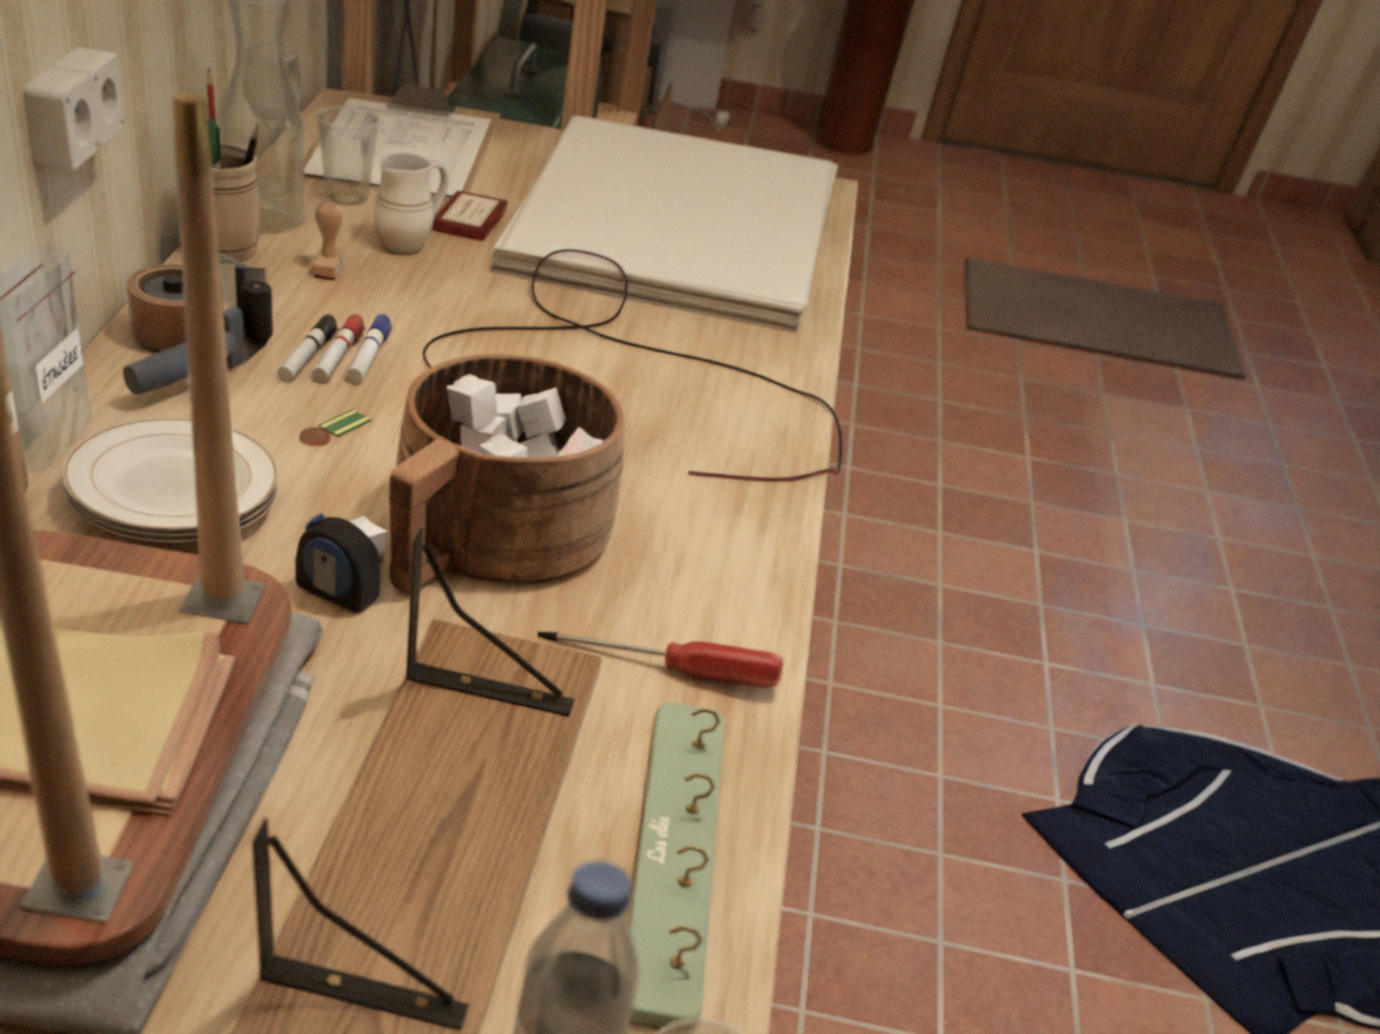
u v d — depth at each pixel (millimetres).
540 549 1221
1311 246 4100
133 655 1031
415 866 985
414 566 1042
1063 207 4130
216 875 970
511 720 1100
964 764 2377
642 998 927
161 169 1607
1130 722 2497
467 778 1051
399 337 1547
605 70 3012
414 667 1129
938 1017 1996
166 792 938
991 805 2313
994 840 2257
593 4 1937
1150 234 4050
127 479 1277
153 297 1439
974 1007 2015
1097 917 2160
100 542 1135
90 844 850
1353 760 2481
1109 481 3068
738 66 4367
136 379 1366
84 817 833
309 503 1312
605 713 1145
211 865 972
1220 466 3159
